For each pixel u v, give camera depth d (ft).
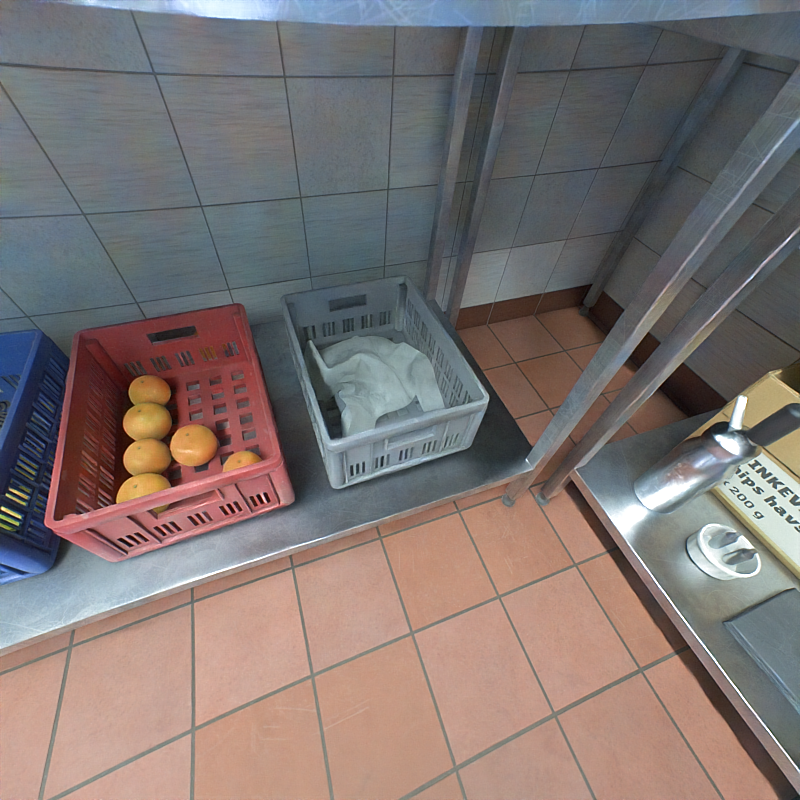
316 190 2.719
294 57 2.163
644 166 3.557
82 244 2.496
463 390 2.479
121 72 2.006
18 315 2.700
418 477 2.504
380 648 2.454
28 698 2.240
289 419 2.722
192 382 2.838
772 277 3.056
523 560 2.851
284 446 2.584
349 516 2.314
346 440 1.995
